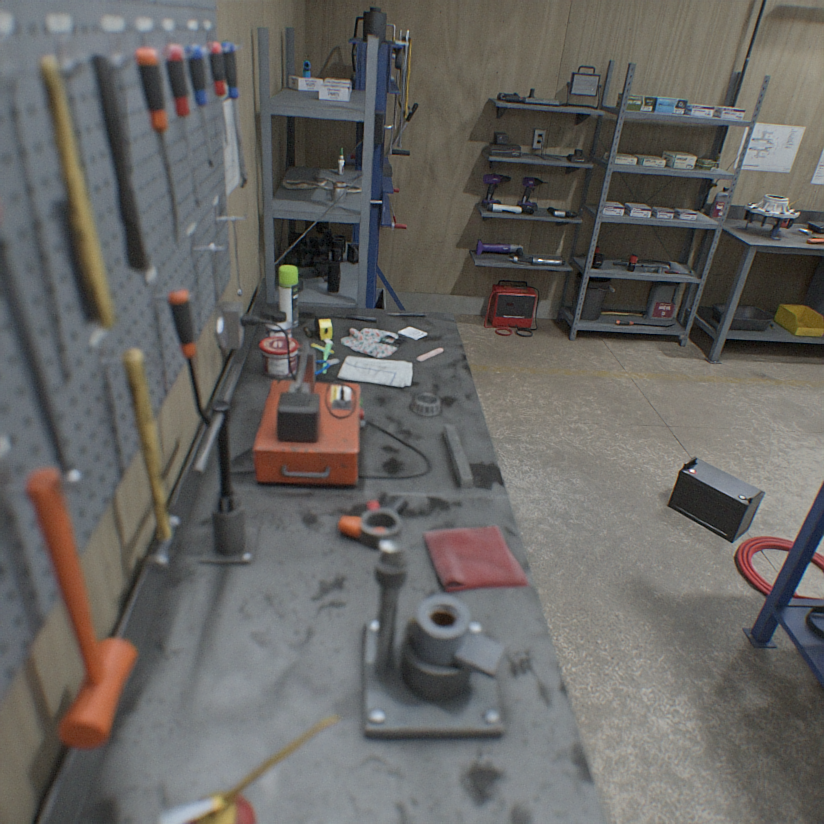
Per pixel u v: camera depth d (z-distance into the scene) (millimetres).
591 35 4209
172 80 1097
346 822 918
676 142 4567
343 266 3099
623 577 2698
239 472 1593
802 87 4435
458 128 4442
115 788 933
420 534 1458
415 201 4668
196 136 1434
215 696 1072
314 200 2655
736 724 2143
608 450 3545
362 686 1110
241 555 1345
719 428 3859
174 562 1324
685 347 4890
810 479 3457
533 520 2973
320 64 4204
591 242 4460
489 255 4791
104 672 843
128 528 1152
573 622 2466
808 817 1896
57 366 805
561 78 4324
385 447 1750
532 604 1303
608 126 4490
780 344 5097
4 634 704
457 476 1658
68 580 739
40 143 739
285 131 3260
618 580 2681
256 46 2293
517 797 968
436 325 2511
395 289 4987
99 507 960
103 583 1043
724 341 4611
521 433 3625
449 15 4109
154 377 1201
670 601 2601
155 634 1168
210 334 1747
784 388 4407
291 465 1533
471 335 4760
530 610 1289
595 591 2616
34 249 736
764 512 3169
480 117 4415
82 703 810
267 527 1437
